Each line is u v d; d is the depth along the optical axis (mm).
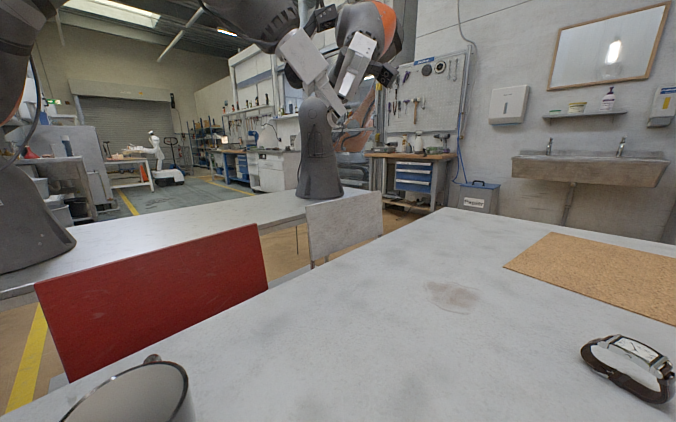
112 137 9179
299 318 398
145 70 9522
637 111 1956
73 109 8406
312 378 297
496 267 545
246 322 391
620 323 375
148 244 631
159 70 9817
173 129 10404
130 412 209
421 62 2971
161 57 9018
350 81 542
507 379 291
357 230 1027
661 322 376
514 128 2533
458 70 2695
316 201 1057
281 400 272
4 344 1307
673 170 1891
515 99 2378
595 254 591
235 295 647
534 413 255
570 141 2260
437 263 568
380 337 357
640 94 1929
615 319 384
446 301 434
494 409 259
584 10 2044
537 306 417
